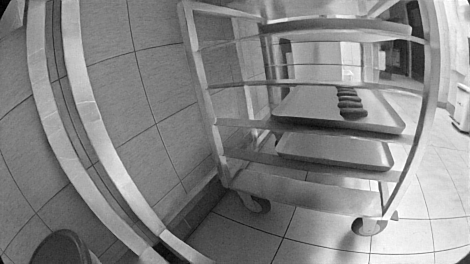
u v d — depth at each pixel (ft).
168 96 1.391
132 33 0.948
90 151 0.825
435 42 0.252
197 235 1.683
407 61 7.613
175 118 1.494
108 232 0.900
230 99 2.229
